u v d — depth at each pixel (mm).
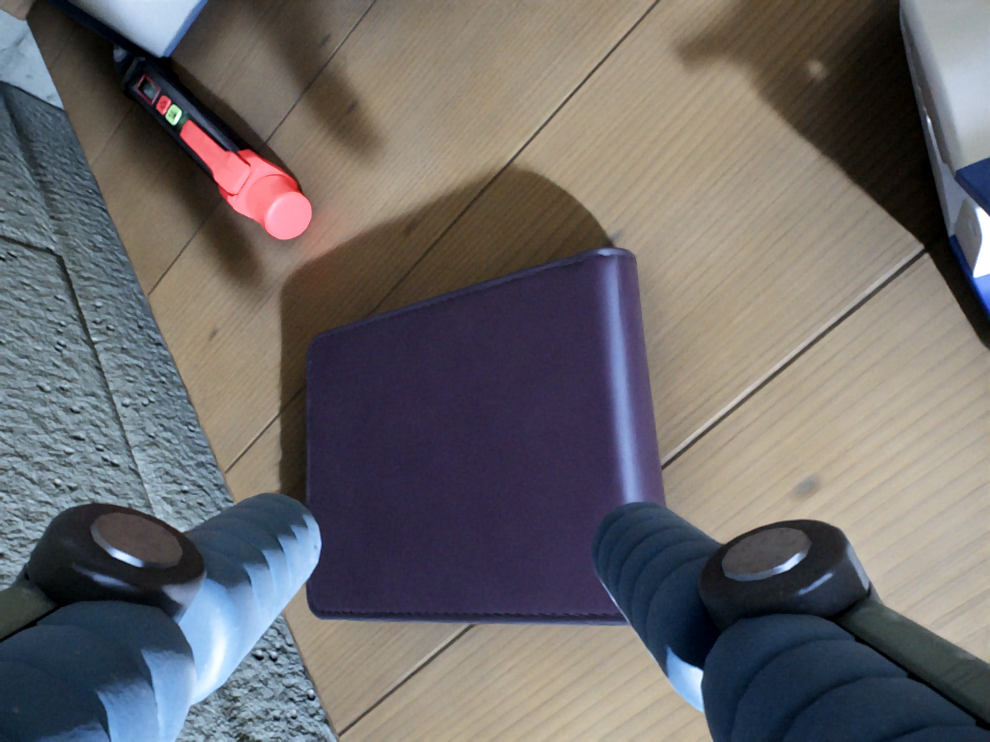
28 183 399
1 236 350
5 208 364
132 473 297
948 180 135
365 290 233
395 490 188
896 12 159
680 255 176
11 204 371
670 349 173
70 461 275
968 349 140
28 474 256
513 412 171
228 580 68
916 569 138
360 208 242
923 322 145
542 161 204
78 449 283
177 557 62
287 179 251
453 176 221
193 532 77
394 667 200
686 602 66
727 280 168
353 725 204
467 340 183
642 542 84
